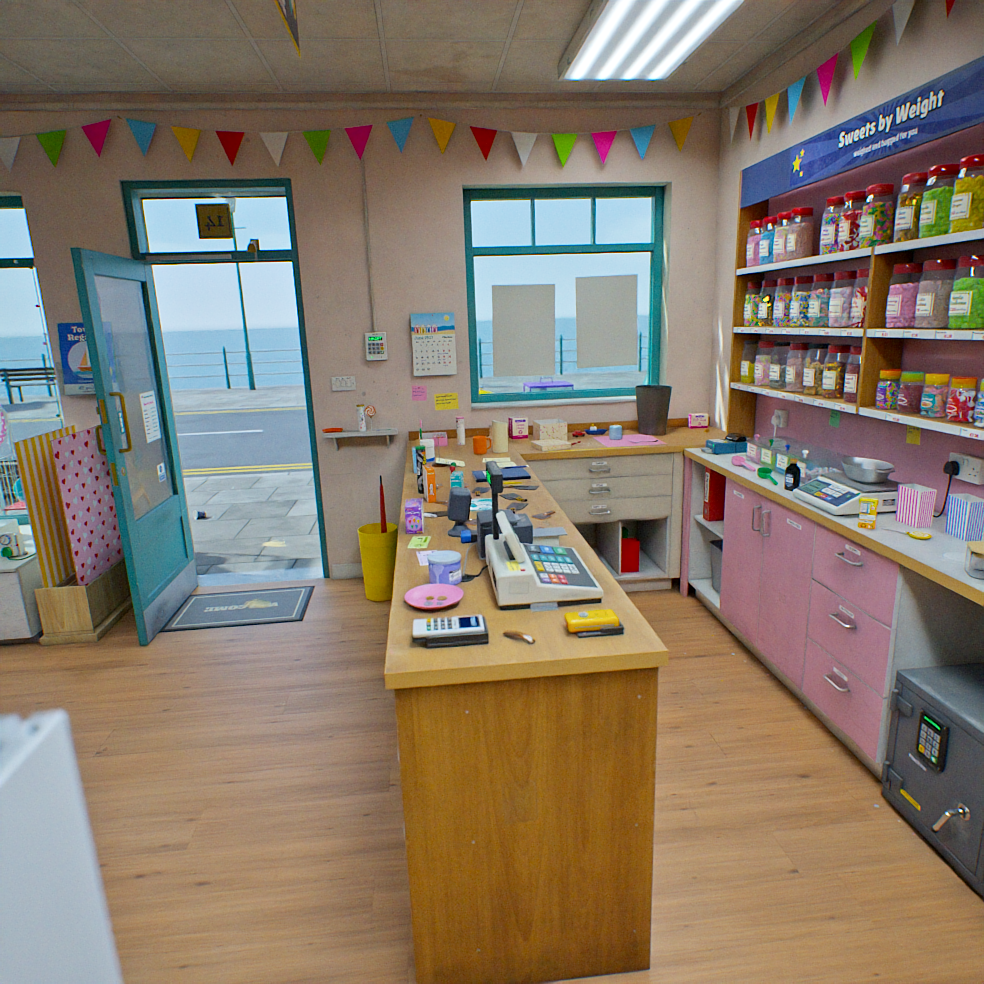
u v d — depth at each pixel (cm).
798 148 303.3
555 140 400.2
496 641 160.0
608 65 339.7
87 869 50.7
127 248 395.5
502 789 158.8
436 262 415.4
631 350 457.7
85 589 368.2
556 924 169.9
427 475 281.8
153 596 378.0
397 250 411.4
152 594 376.8
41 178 382.4
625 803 163.4
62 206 386.8
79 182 384.9
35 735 45.9
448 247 414.1
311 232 403.9
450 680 149.0
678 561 409.3
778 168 320.9
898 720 223.5
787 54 333.4
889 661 225.9
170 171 388.4
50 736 46.9
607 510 396.6
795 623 282.5
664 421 422.9
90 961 50.4
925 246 231.3
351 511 447.0
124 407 341.3
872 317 263.0
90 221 390.2
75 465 372.3
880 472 253.4
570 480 389.9
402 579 200.7
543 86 389.8
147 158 385.6
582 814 162.9
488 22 303.5
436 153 400.9
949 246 241.2
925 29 247.7
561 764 158.9
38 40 306.2
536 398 455.7
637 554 415.8
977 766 191.1
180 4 276.9
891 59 265.9
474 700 152.5
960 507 223.3
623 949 174.1
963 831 197.7
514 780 158.6
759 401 384.3
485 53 338.6
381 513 398.2
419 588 188.5
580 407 446.5
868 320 263.2
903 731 221.0
